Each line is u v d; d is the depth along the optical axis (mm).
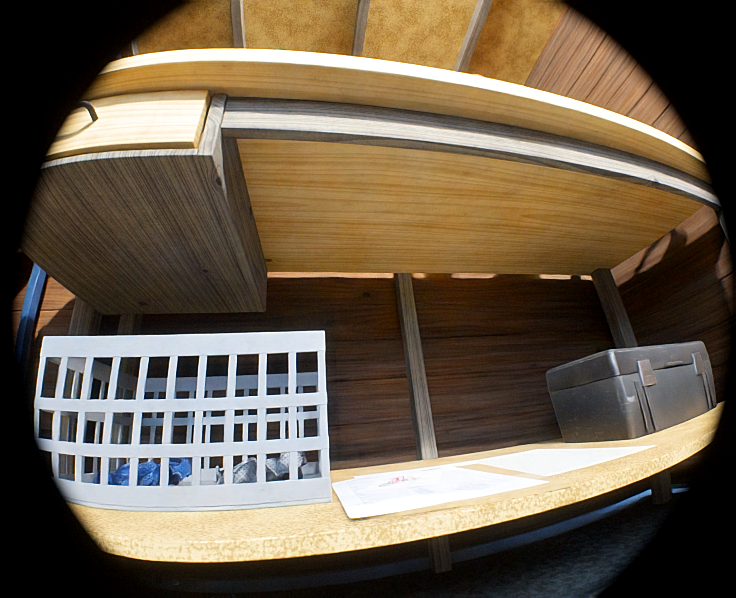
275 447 377
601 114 504
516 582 587
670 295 925
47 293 811
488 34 1341
